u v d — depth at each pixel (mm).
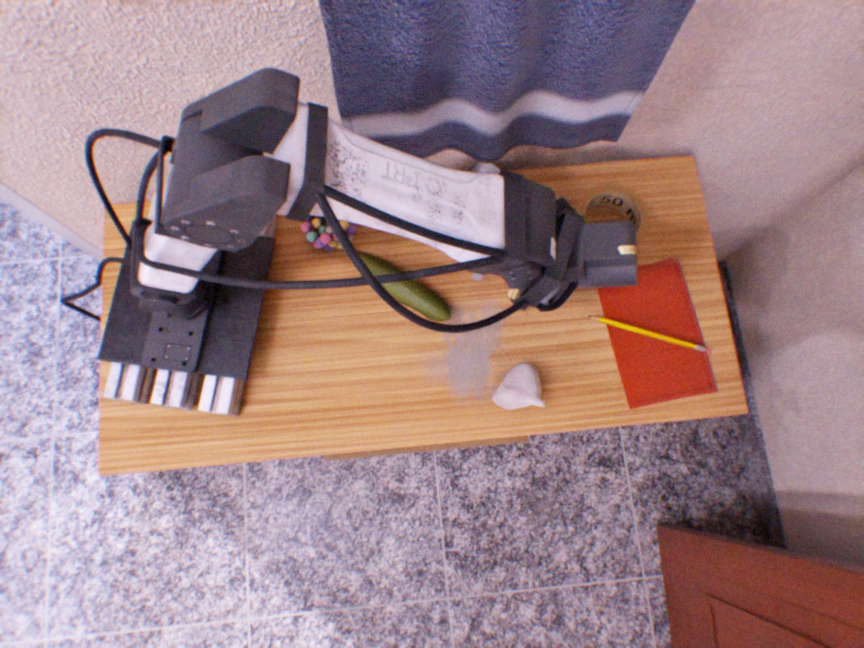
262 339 811
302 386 797
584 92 550
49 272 1518
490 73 510
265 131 404
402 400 795
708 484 1420
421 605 1356
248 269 783
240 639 1337
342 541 1384
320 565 1372
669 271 833
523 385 745
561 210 600
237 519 1392
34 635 1335
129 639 1335
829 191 1086
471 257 485
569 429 789
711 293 831
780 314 1264
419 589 1363
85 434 1431
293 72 642
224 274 782
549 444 1436
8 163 757
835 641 788
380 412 791
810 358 1181
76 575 1363
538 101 581
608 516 1402
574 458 1430
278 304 822
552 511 1399
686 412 795
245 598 1356
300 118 388
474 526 1394
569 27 484
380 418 789
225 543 1381
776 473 1331
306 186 374
